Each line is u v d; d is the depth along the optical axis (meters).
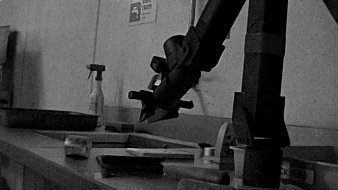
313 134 1.142
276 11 0.673
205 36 0.822
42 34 2.895
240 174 0.812
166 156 1.047
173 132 1.634
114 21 2.099
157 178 0.763
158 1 1.809
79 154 0.928
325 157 1.039
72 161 0.871
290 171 0.712
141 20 1.900
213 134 1.459
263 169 0.652
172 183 0.727
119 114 1.959
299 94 1.213
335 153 1.050
